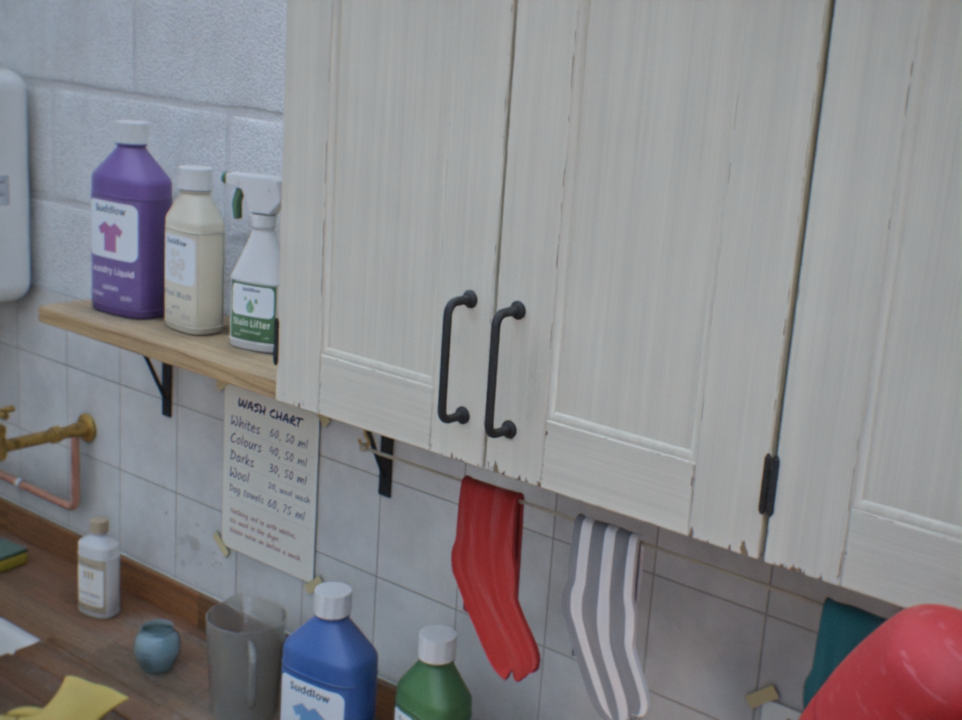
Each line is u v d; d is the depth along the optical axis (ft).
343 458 6.087
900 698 2.590
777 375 3.503
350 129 4.379
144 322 6.198
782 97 3.378
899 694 2.591
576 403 3.959
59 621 6.882
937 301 3.224
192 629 6.900
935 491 3.298
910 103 3.180
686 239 3.638
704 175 3.574
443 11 4.058
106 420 7.227
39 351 7.538
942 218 3.186
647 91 3.647
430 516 5.792
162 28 6.495
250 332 5.795
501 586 4.455
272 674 6.490
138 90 6.689
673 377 3.731
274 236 5.754
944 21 3.116
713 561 4.907
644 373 3.790
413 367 4.360
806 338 3.435
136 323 6.167
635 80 3.666
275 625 6.567
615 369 3.852
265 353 5.798
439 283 4.214
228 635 6.768
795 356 3.462
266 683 6.399
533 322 3.992
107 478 7.302
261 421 6.395
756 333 3.524
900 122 3.196
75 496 7.356
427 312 4.284
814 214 3.370
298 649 5.331
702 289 3.630
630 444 3.839
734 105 3.472
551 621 5.445
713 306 3.601
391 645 6.069
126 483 7.197
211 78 6.324
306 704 5.342
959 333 3.201
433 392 4.301
